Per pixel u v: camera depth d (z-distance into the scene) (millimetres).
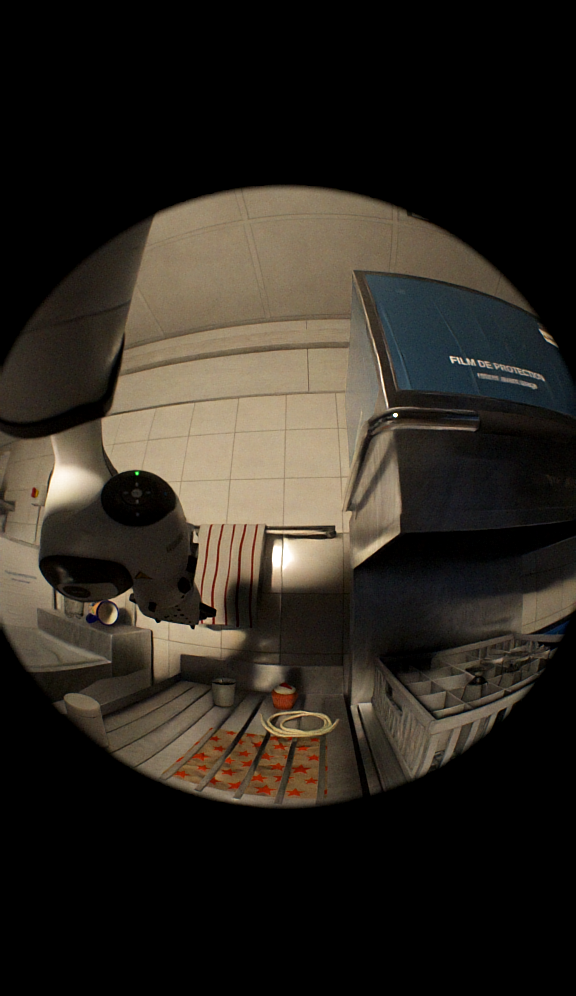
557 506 304
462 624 745
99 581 238
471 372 387
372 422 326
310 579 957
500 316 432
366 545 595
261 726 553
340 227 798
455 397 377
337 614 910
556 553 836
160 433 1215
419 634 758
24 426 114
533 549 695
